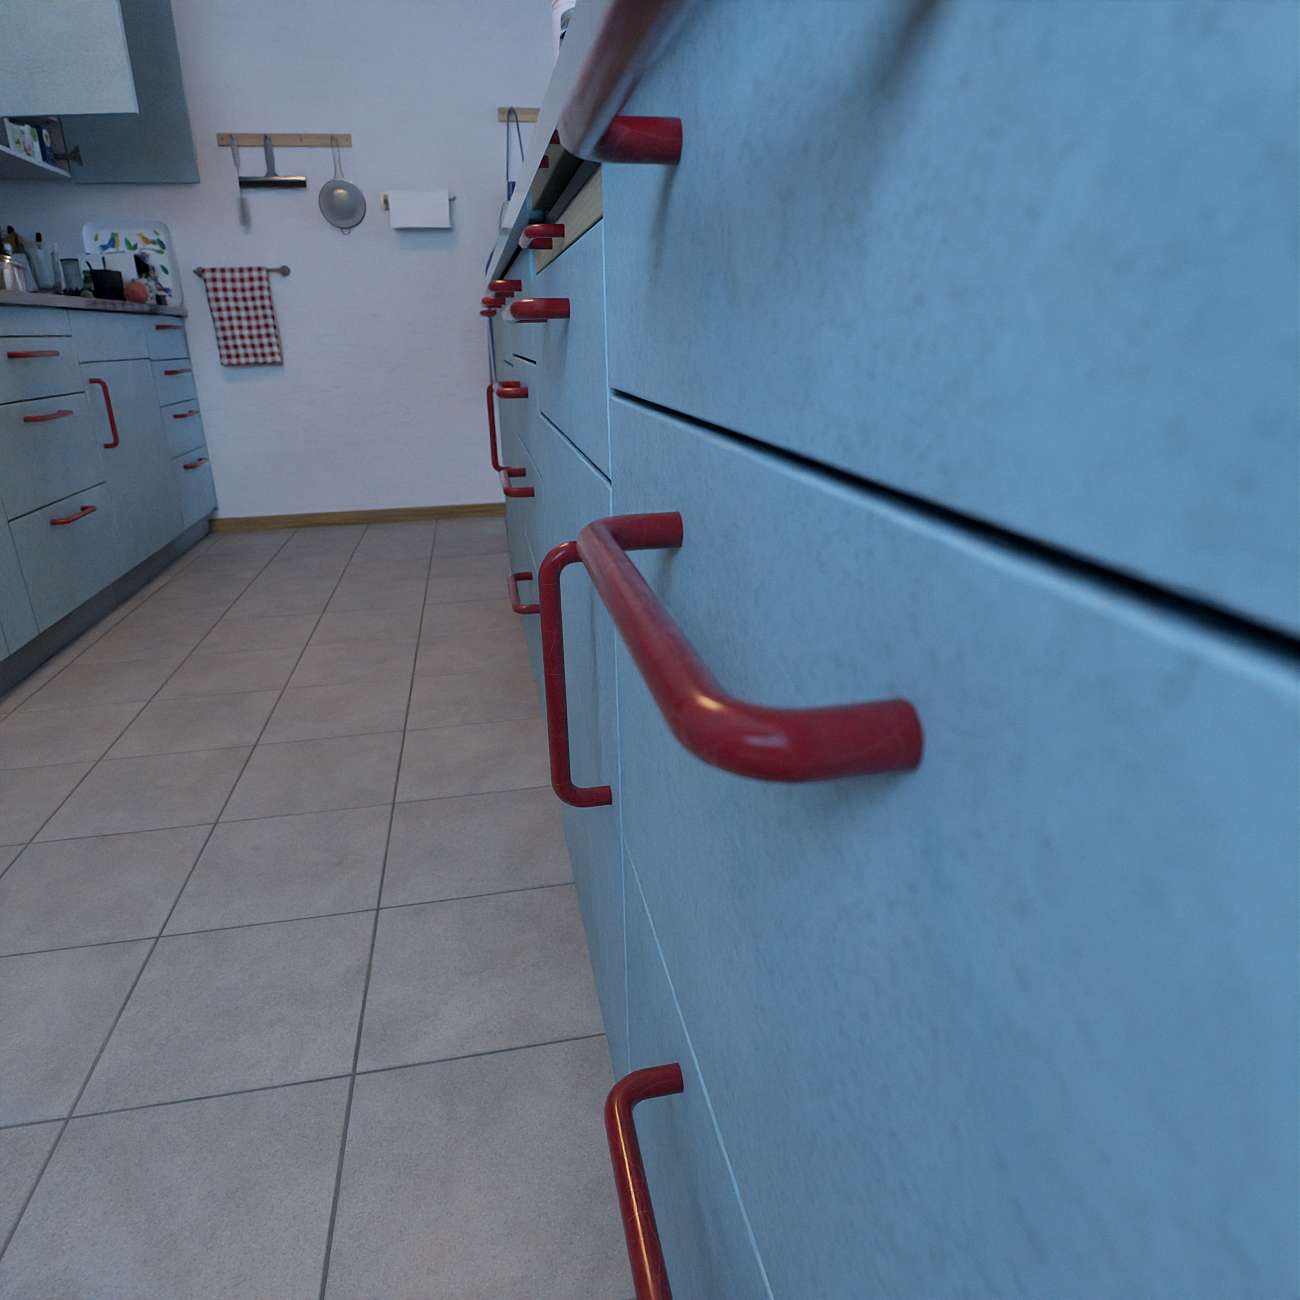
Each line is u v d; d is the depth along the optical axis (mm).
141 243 3218
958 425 138
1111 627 108
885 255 157
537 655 1524
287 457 3599
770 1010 273
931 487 149
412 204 3254
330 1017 1020
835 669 198
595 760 725
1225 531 90
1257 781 88
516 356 1452
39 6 2081
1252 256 83
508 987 1065
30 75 2132
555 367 774
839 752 156
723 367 264
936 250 140
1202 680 94
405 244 3408
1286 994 87
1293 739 84
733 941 313
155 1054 968
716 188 255
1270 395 83
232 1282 727
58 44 2113
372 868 1309
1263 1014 90
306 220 3309
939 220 138
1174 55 90
